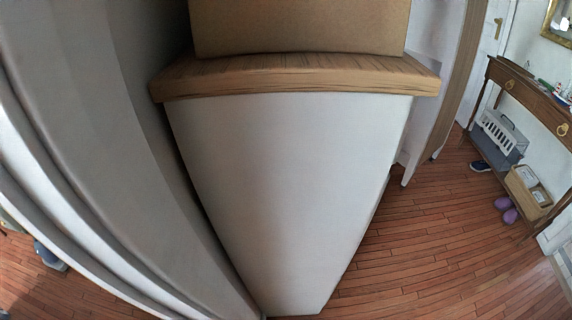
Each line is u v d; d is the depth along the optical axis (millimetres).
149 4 135
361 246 1014
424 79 161
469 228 1029
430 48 769
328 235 322
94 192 87
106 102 91
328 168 229
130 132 116
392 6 155
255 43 174
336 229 312
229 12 153
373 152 218
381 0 152
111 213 99
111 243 105
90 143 82
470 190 1235
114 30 102
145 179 133
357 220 300
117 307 710
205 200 254
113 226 102
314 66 158
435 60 769
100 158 90
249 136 197
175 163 214
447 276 849
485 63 1333
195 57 188
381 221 1112
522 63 942
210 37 165
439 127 1023
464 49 726
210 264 250
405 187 1276
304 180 239
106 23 78
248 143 203
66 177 73
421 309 755
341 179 241
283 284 472
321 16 162
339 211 282
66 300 646
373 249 999
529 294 645
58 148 63
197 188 240
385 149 216
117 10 98
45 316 536
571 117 508
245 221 286
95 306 679
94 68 78
